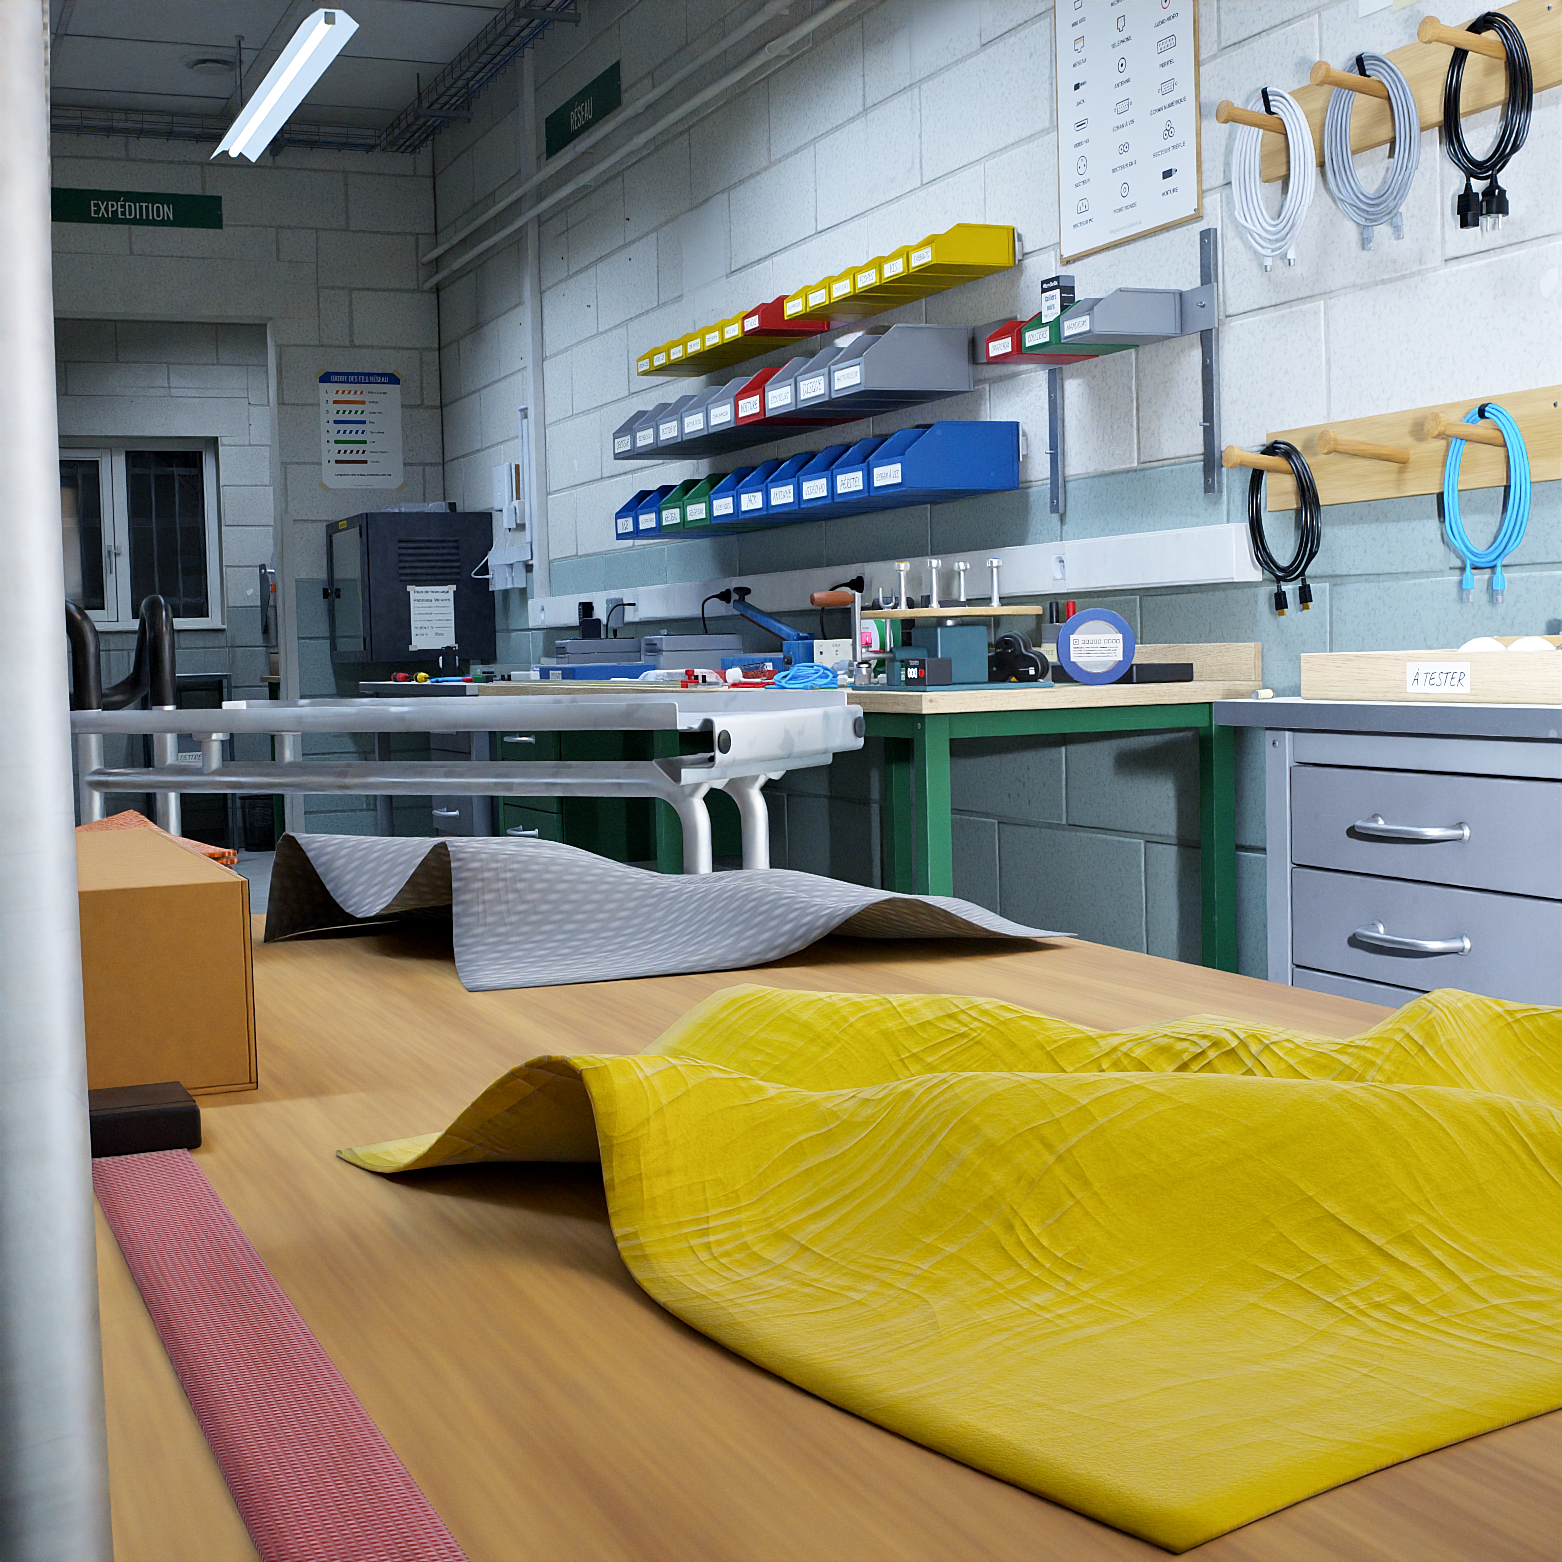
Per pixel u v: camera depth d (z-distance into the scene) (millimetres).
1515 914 1989
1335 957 2240
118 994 582
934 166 4209
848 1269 395
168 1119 521
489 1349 369
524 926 821
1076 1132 409
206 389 10938
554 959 809
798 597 4782
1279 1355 348
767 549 5073
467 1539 289
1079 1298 375
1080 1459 308
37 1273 134
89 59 6665
